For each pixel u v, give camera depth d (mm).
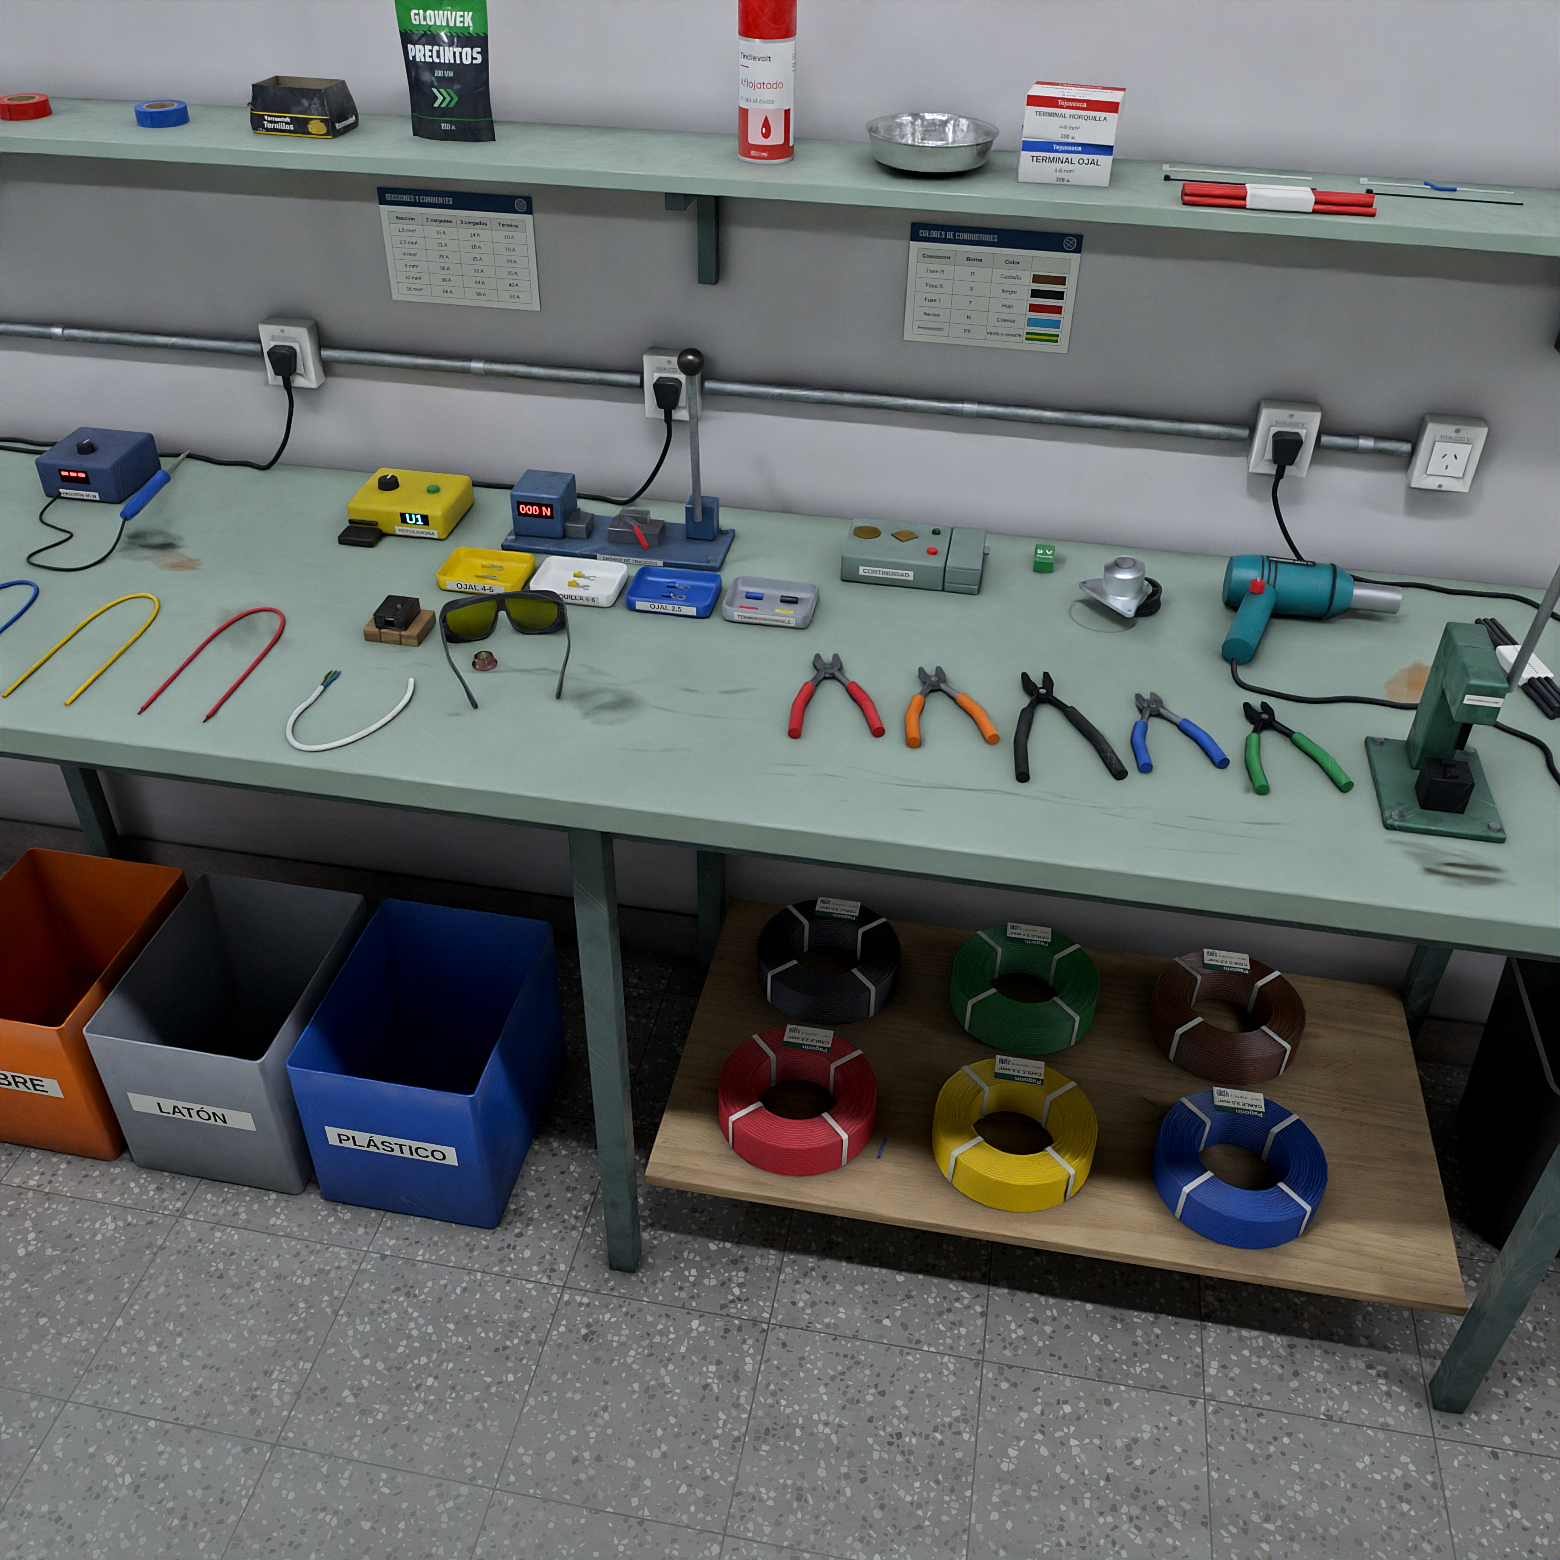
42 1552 1759
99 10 1805
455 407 2047
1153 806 1517
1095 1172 2022
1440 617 1838
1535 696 1681
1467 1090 2285
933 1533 1797
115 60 1840
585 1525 1799
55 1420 1894
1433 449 1791
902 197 1572
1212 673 1725
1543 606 1361
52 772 2641
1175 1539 1794
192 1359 1968
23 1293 2044
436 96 1681
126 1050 2044
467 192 1859
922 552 1871
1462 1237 2153
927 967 2342
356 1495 1824
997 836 1474
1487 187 1620
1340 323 1756
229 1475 1841
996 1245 2134
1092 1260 2115
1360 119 1620
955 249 1787
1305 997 2299
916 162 1579
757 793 1526
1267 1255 1917
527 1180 2215
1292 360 1793
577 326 1941
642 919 2572
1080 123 1553
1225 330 1787
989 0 1618
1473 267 1690
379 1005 2306
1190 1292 2074
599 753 1579
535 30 1726
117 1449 1865
